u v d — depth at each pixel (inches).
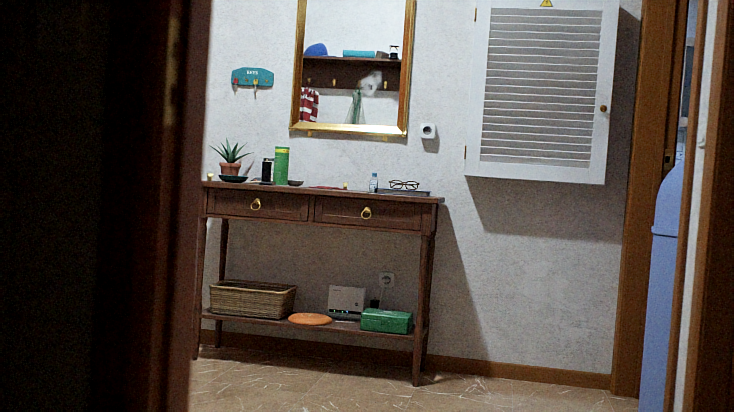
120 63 41.47
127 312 41.80
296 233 134.71
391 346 132.04
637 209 120.47
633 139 121.01
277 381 116.43
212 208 123.98
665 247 104.38
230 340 137.01
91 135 42.27
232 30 135.91
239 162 136.34
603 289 125.09
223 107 136.63
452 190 129.31
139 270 41.72
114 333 41.98
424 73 129.66
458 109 128.74
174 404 44.97
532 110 120.97
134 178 41.50
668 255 103.71
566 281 126.17
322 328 121.29
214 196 123.86
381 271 132.01
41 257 43.05
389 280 129.74
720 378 73.38
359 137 132.09
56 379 43.09
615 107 123.95
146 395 42.36
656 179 119.36
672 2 118.20
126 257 41.72
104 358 42.14
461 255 129.32
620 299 121.96
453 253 129.57
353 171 132.46
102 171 42.22
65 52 42.16
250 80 134.96
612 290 124.83
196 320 125.04
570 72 120.41
